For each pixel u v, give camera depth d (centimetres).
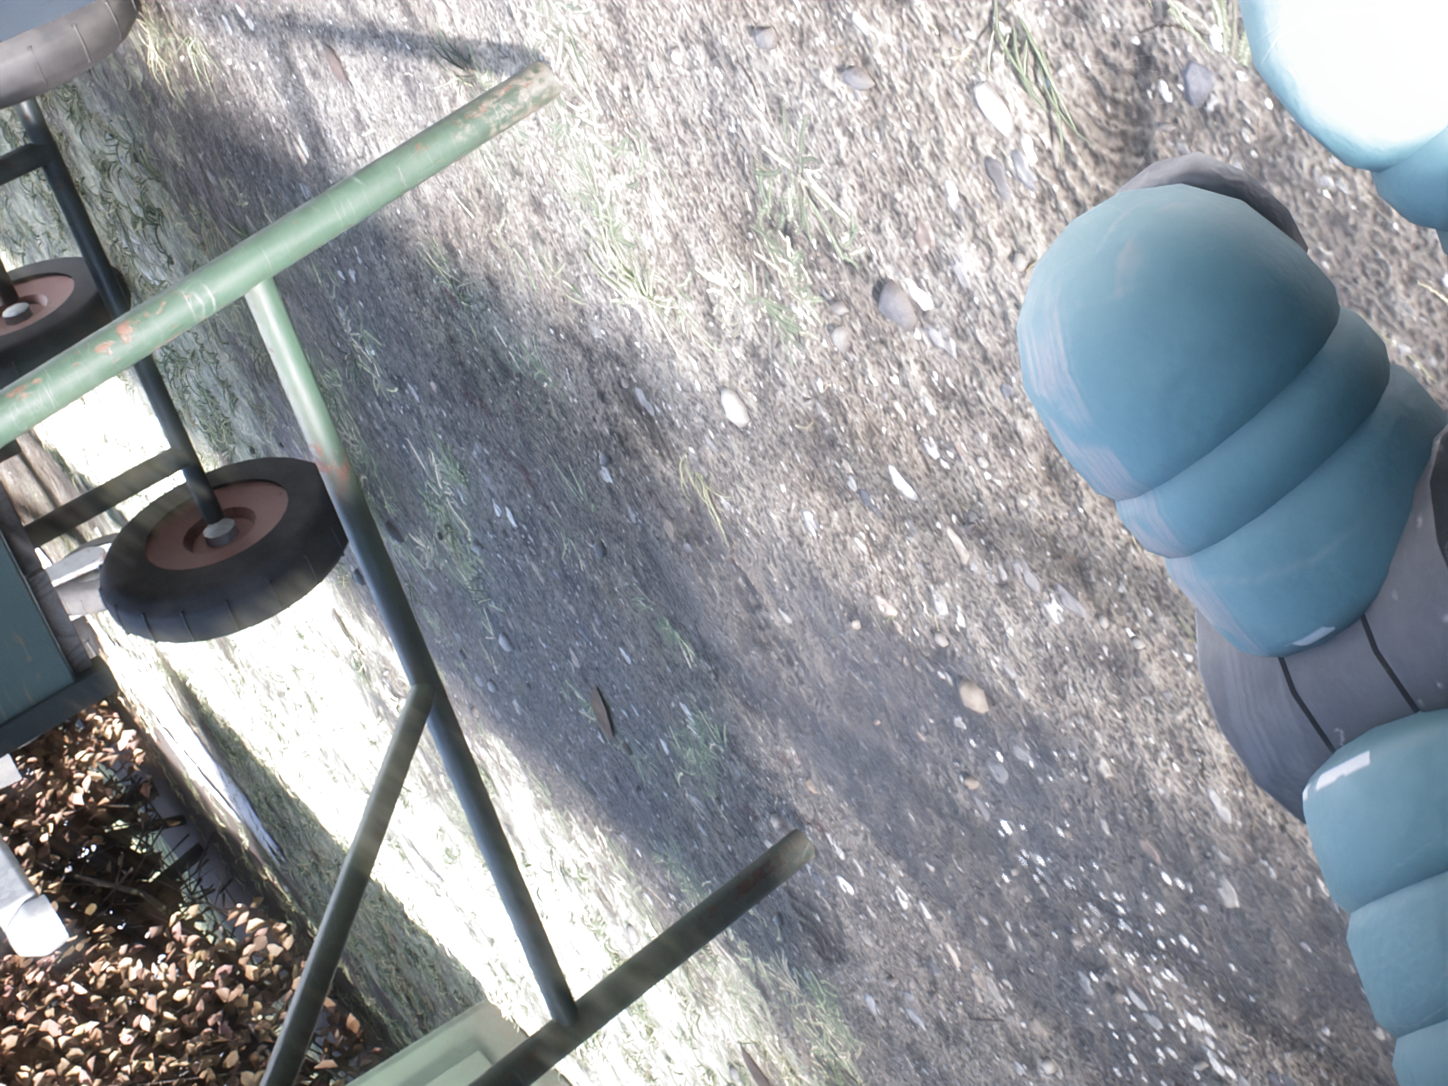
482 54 145.5
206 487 226.5
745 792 173.1
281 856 411.4
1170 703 111.3
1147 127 90.4
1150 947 126.6
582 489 170.8
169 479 315.8
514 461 181.6
